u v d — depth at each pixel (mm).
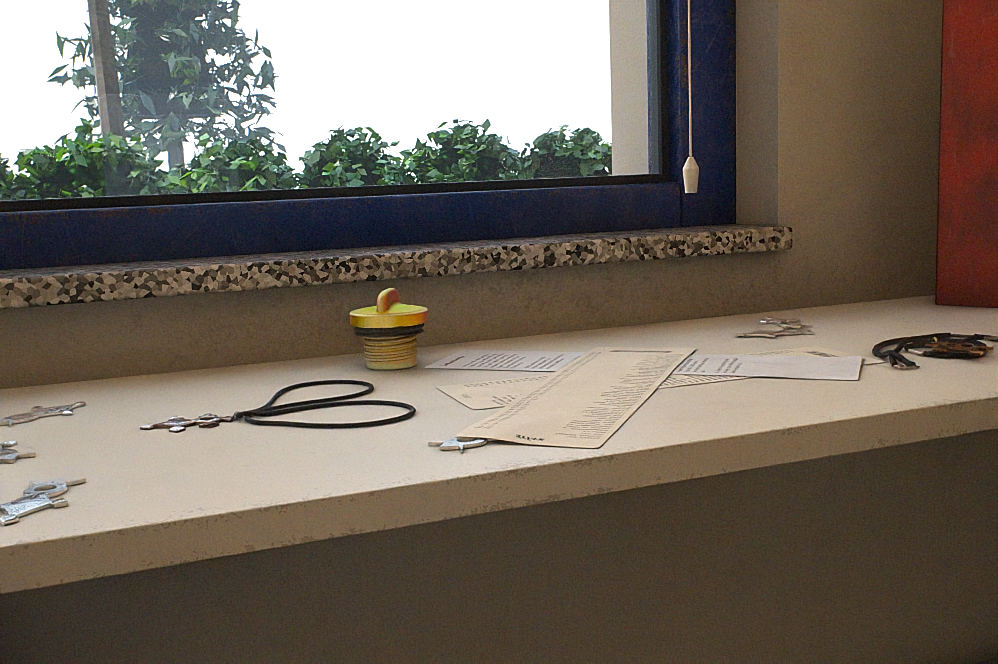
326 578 787
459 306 852
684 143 981
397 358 718
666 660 912
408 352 724
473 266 825
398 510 455
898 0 979
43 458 522
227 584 759
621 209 964
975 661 1053
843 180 980
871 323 843
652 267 915
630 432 531
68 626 721
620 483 496
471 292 854
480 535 830
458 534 823
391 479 465
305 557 778
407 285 833
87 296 722
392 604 809
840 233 986
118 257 807
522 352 766
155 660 746
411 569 812
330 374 713
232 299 783
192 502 442
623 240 873
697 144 986
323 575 785
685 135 980
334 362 757
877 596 994
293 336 804
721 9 978
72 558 407
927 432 564
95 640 729
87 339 749
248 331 791
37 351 737
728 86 991
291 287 799
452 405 606
